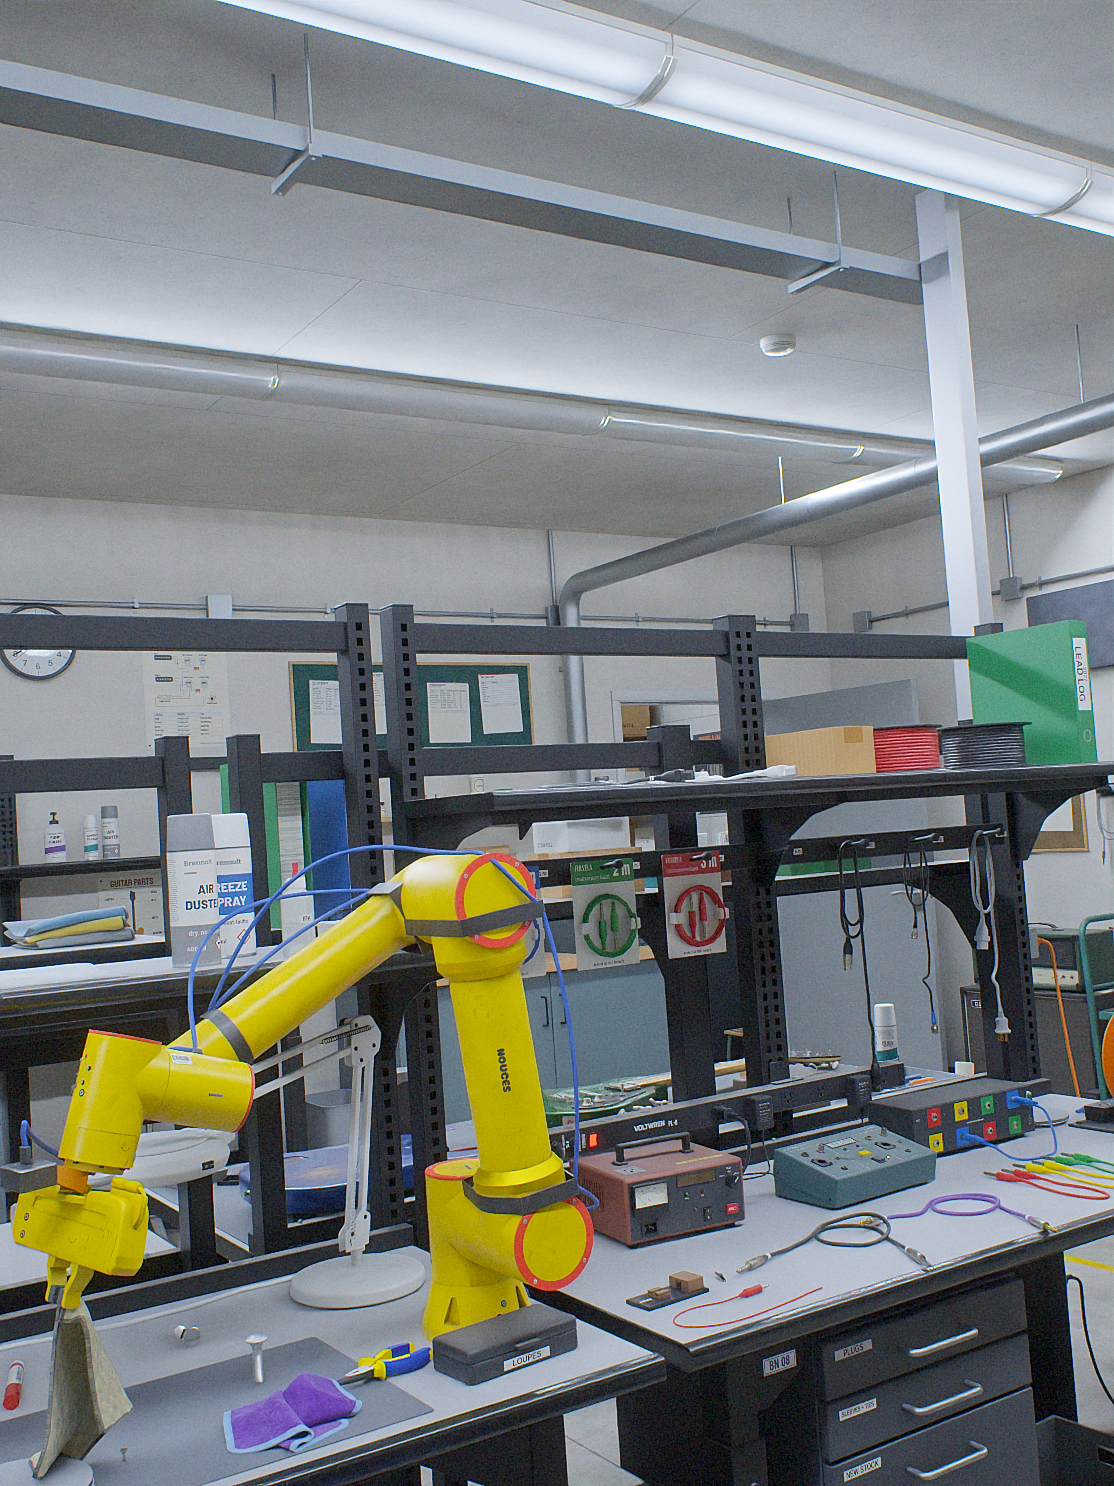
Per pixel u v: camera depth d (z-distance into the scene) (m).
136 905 5.856
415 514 6.560
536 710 6.976
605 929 2.572
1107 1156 2.620
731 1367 1.926
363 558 6.544
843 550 7.927
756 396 5.077
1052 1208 2.313
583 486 6.241
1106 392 5.326
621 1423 2.398
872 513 7.224
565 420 4.988
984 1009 3.310
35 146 2.967
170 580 6.052
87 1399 1.580
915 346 4.643
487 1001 1.778
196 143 2.570
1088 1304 4.091
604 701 7.197
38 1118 5.591
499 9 2.506
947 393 3.422
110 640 2.198
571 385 4.808
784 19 2.682
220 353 4.272
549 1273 1.770
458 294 3.933
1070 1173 2.520
